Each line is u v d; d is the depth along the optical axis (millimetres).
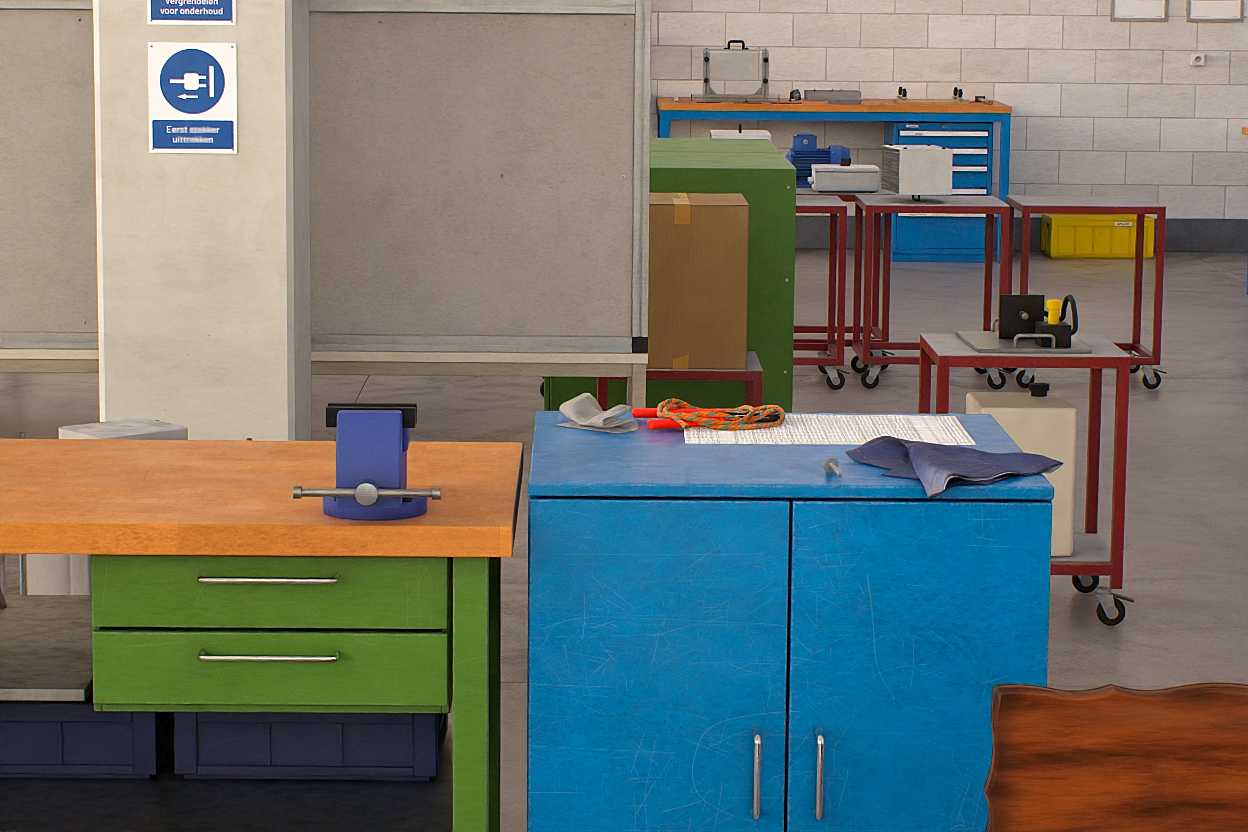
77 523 4320
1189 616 8277
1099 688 3718
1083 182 18439
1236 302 15830
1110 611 8136
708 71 17797
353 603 4383
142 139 7029
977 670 4437
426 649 4394
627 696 4437
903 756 4455
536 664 4428
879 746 4452
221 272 7076
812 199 12677
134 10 6986
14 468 4767
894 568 4413
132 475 4713
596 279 7748
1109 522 9641
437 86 7672
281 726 4707
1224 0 18283
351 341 7748
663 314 9322
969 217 17711
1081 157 18416
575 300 7755
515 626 8077
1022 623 4427
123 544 4324
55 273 7730
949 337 8388
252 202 7053
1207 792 3745
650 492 4393
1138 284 13026
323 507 4417
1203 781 3741
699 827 4467
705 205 9275
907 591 4419
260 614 4384
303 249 7333
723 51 18298
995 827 3734
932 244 17732
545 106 7682
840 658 4432
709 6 18258
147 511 4414
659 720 4442
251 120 7026
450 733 5013
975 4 18274
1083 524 9603
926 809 4467
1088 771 3723
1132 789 3735
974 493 4399
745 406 4976
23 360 7739
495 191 7712
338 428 4291
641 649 4427
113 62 7003
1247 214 18479
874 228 13499
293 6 7038
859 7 18269
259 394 7119
